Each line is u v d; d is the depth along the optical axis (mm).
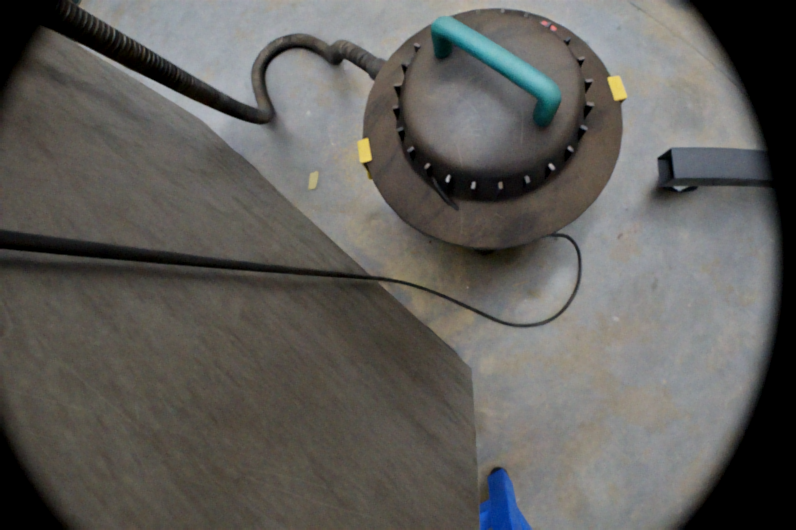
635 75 713
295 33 906
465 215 463
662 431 652
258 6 978
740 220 638
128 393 112
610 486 669
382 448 199
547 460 707
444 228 478
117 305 142
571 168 430
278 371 191
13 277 109
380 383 277
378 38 873
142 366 126
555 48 377
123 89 476
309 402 187
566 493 691
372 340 353
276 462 135
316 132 896
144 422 108
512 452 726
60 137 218
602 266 710
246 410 148
